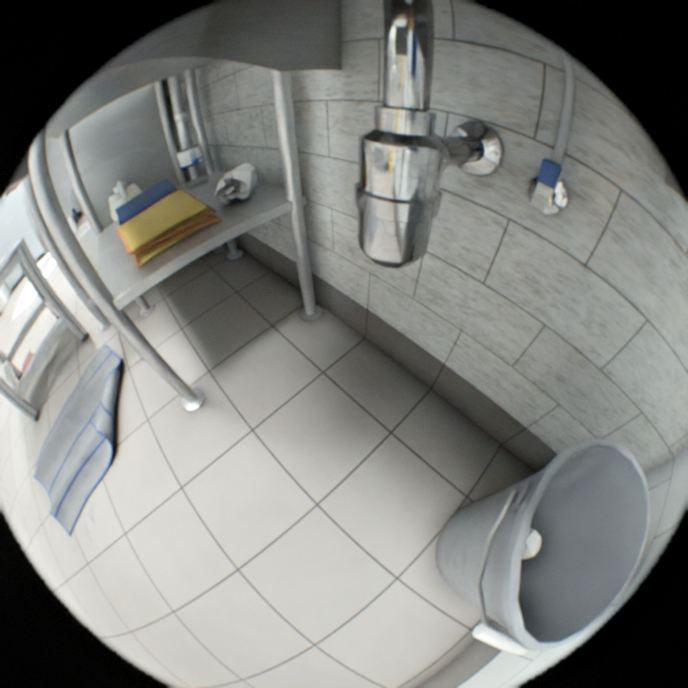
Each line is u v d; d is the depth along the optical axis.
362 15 0.133
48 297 0.480
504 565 0.149
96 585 0.254
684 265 0.084
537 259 0.243
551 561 0.256
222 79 0.360
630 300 0.170
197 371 0.603
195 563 0.354
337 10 0.132
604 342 0.220
